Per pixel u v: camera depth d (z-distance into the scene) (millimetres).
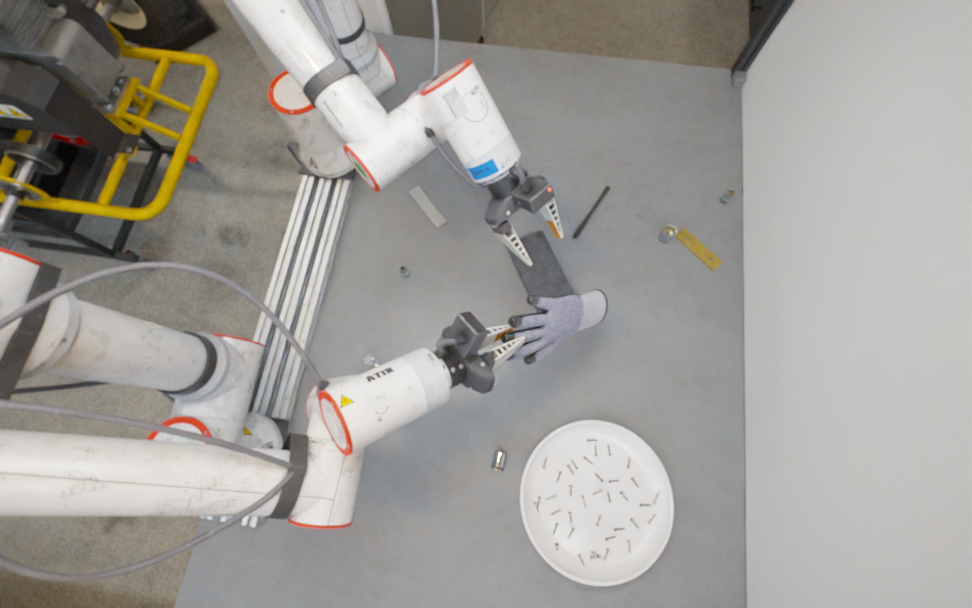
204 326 1799
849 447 669
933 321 562
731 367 1000
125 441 478
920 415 562
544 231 1105
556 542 900
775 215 959
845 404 688
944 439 528
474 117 581
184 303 1829
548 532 906
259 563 909
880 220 670
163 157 2031
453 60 1261
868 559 609
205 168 2010
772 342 905
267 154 2024
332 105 626
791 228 894
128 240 1916
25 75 1007
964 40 573
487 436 970
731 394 983
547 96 1219
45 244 1756
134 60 2195
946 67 594
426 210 1122
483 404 989
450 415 984
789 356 843
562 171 1152
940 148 586
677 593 878
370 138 638
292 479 538
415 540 915
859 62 763
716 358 1007
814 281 801
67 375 538
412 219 1122
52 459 429
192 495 484
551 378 1002
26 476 415
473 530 918
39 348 466
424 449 965
